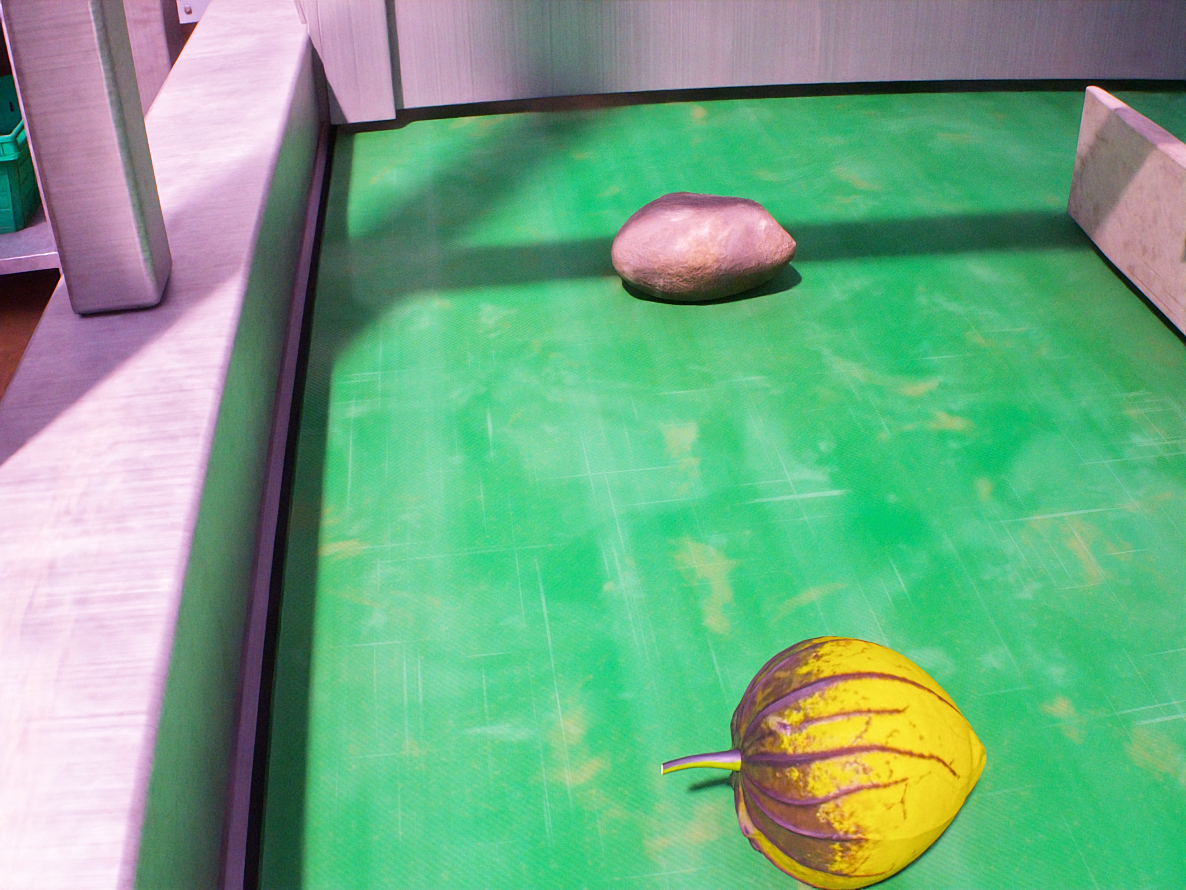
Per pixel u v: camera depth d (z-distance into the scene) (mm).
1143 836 228
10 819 178
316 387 374
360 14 518
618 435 348
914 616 284
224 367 290
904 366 375
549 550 308
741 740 218
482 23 535
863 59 566
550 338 394
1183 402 356
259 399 330
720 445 343
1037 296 411
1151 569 294
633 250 394
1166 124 555
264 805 244
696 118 555
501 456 342
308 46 517
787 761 204
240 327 310
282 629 287
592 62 552
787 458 337
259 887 227
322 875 229
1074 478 326
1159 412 351
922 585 293
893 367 375
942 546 305
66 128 280
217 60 496
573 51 548
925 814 202
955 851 229
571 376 375
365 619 289
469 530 316
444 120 562
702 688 268
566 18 538
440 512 322
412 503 325
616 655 278
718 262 389
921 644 277
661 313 405
